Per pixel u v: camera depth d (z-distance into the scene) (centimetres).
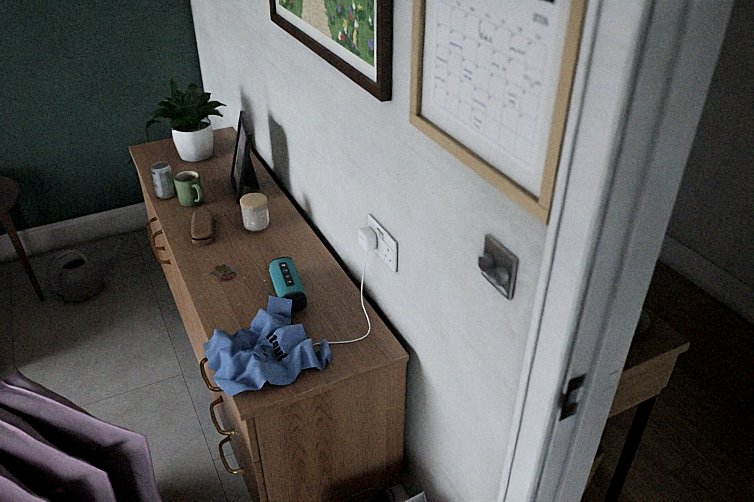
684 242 293.8
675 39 72.2
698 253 288.2
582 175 83.2
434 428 156.9
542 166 91.4
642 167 81.7
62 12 265.7
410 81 117.4
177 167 233.0
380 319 163.9
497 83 95.7
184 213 206.6
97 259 284.5
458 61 103.6
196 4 276.8
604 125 77.3
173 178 226.1
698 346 258.7
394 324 163.0
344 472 168.5
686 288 290.1
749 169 254.3
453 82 106.6
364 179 155.9
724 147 262.1
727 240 272.4
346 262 184.3
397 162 136.8
